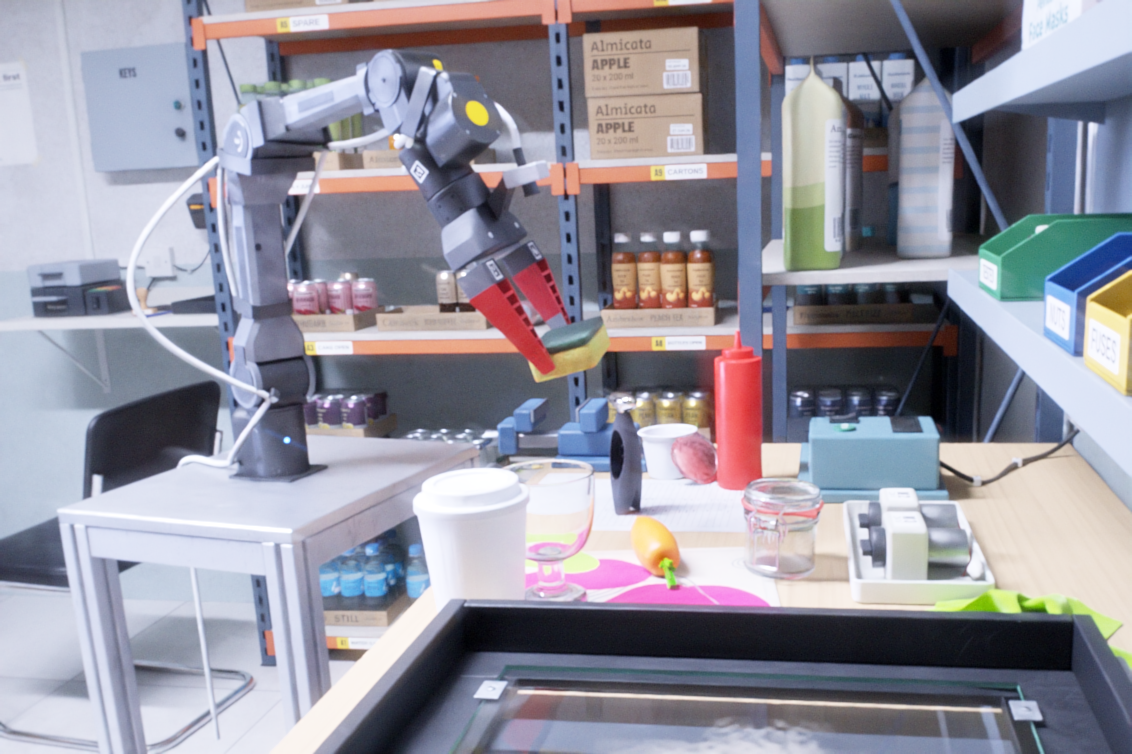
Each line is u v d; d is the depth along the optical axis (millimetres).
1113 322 637
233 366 1364
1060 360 740
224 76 3207
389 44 3067
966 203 2420
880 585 970
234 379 1370
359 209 3238
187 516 1241
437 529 876
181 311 3077
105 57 3170
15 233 3432
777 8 1715
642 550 1055
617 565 1095
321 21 2665
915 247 1768
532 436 1495
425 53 1093
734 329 2680
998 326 1010
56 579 2553
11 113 3338
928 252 1765
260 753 2626
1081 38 673
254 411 1371
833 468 1275
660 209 3099
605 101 2633
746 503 1044
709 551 1125
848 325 2639
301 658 1210
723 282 3119
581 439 1472
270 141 1228
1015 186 2067
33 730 2770
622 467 1270
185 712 2851
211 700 1596
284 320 1363
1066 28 716
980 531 1162
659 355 3198
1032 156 1893
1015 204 2067
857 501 1208
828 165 1599
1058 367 746
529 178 1064
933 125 1722
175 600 3653
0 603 3676
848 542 1075
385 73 1072
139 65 3159
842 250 1816
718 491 1345
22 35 3275
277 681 3015
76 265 3103
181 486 1373
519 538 898
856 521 1198
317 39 3096
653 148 2643
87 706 2899
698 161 2600
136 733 1368
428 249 3233
